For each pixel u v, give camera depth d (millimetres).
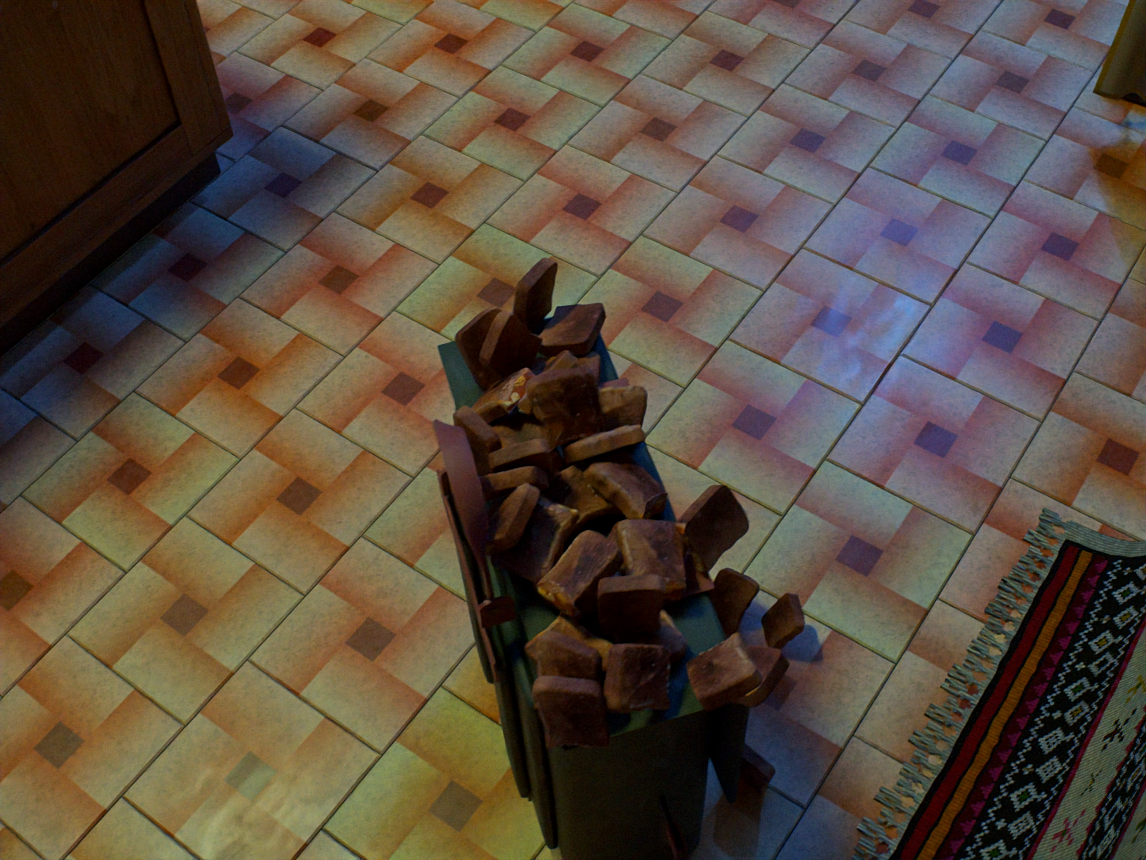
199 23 1804
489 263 1876
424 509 1624
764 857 1342
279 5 2285
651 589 972
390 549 1591
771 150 1997
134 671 1503
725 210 1921
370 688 1479
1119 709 1288
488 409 1139
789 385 1718
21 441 1716
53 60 1635
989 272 1829
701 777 1192
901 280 1823
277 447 1692
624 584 977
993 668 1455
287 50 2203
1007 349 1740
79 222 1782
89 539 1617
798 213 1911
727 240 1884
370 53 2186
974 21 2177
